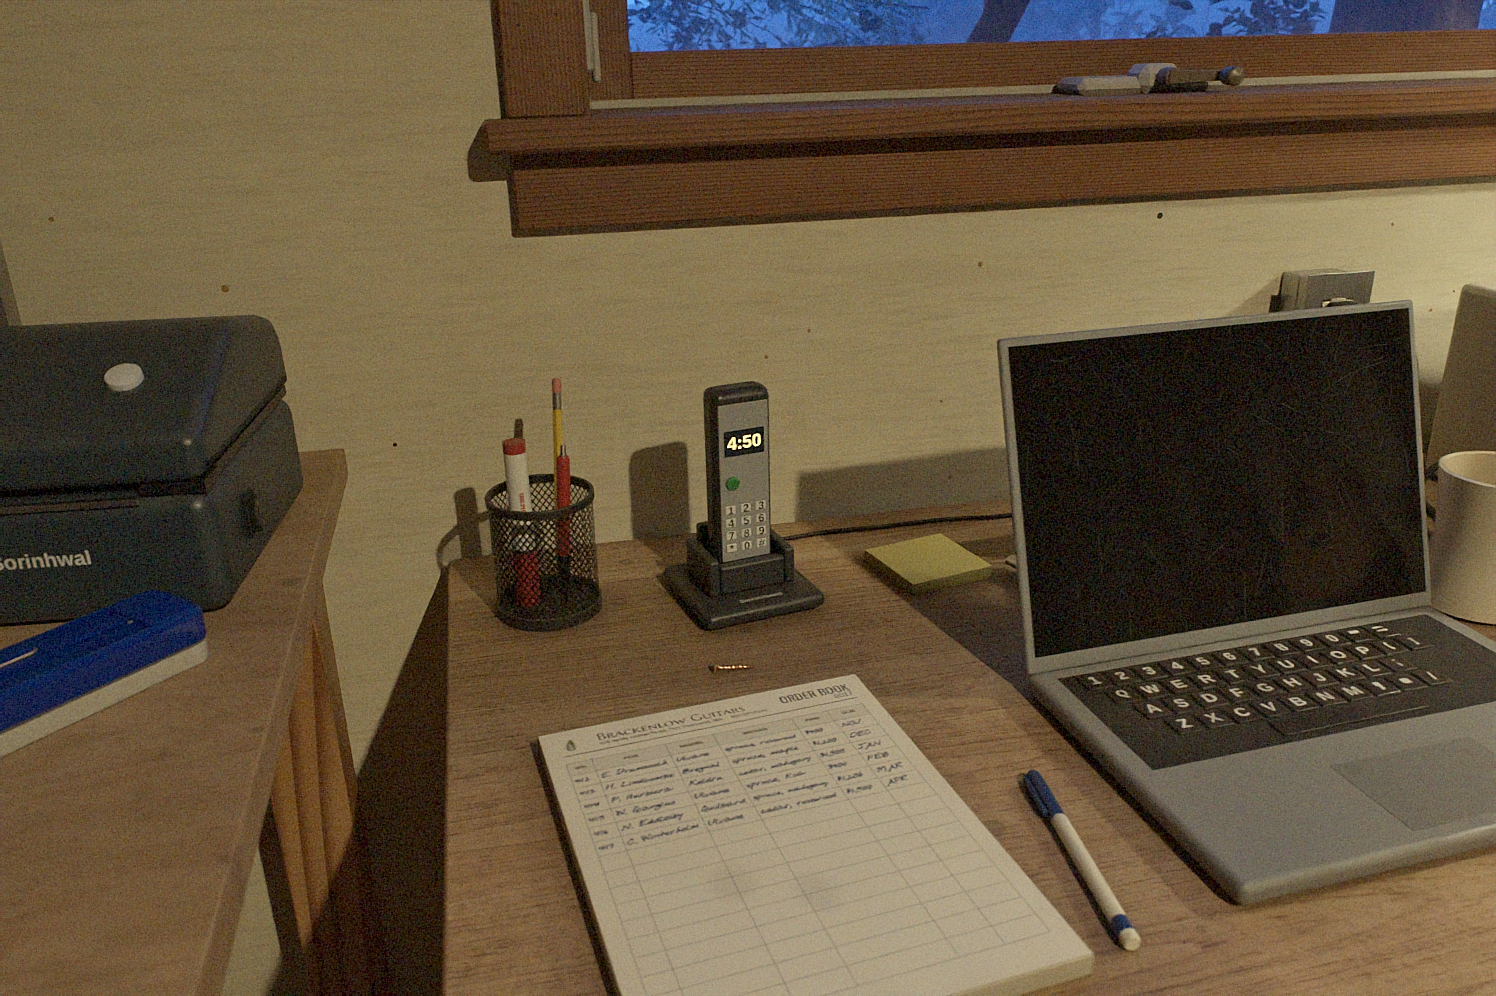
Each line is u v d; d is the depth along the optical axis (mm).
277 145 887
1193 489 813
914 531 1057
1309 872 603
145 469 645
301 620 692
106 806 518
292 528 808
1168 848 646
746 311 1015
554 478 923
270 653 644
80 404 658
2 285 860
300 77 874
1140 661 803
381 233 926
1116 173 1028
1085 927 591
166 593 645
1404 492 858
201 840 495
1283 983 554
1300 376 830
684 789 684
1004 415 777
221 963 451
